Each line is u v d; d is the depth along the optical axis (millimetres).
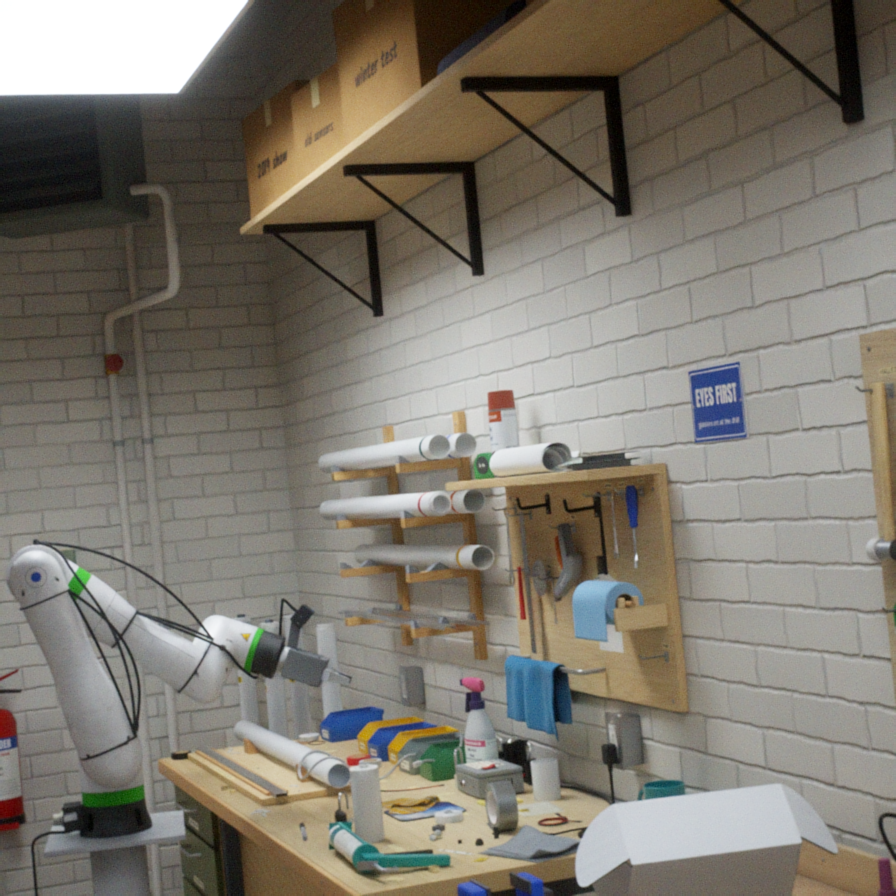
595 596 3374
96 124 5249
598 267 3560
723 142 3035
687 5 2924
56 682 3510
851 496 2742
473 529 4359
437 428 4581
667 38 3139
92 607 3544
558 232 3737
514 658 3960
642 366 3405
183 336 6029
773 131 2875
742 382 3033
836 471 2777
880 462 2541
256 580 6069
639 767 3565
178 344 6022
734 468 3090
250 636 3844
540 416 3912
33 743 5781
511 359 4050
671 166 3224
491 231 4105
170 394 6002
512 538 4083
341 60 3996
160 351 5999
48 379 5864
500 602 4244
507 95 3487
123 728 3512
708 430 3163
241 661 3838
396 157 4034
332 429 5537
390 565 4915
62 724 5816
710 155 3082
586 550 3684
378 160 4051
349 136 3985
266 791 4058
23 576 3478
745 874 2214
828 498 2806
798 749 2958
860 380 2692
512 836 3417
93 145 5218
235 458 6068
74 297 5909
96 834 3649
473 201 4168
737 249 3018
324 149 4227
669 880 2193
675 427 3293
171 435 5996
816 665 2881
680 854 2177
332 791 4066
